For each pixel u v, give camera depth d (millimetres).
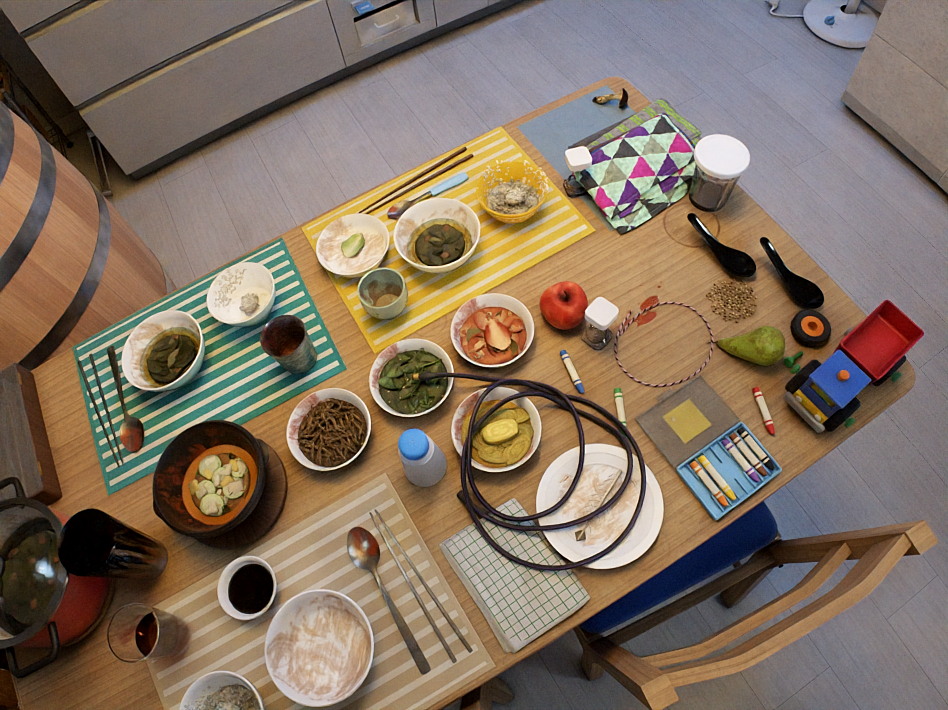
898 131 1899
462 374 887
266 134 2254
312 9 1979
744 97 2137
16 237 1043
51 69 1669
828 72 2170
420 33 2276
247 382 955
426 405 893
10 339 1095
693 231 1010
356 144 2183
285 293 1023
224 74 2000
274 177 2149
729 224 1010
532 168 1034
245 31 1925
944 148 1771
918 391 1598
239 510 819
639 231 1018
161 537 856
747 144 2036
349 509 852
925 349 1651
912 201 1880
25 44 2029
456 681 742
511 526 806
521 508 830
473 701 783
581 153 998
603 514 808
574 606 764
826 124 2053
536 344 942
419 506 848
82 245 1204
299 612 768
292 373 950
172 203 2144
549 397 877
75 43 1652
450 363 902
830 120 2060
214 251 2025
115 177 2240
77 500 891
